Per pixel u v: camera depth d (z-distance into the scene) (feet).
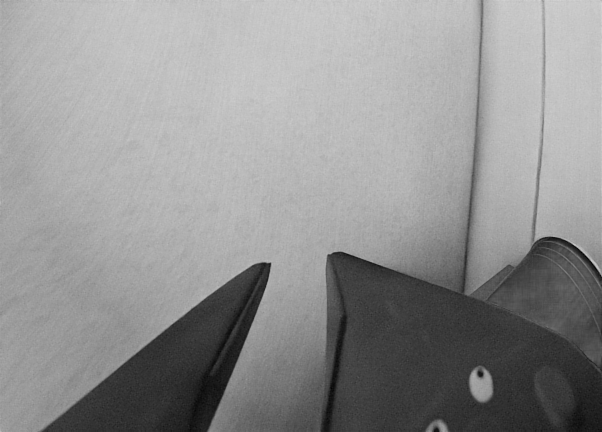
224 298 0.169
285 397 0.693
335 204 0.859
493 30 1.500
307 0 0.923
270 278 0.690
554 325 0.565
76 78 0.526
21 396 0.486
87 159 0.524
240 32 0.760
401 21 1.181
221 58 0.712
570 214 0.964
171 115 0.609
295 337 0.713
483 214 1.246
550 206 1.032
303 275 0.744
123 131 0.554
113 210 0.537
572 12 1.196
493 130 1.347
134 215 0.551
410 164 1.099
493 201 1.230
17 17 0.502
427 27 1.273
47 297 0.497
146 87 0.586
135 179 0.557
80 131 0.522
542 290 0.621
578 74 1.112
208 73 0.682
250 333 0.653
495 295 0.629
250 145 0.723
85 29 0.541
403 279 0.174
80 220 0.515
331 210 0.845
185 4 0.665
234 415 0.633
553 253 0.730
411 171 1.096
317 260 0.778
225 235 0.640
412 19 1.222
